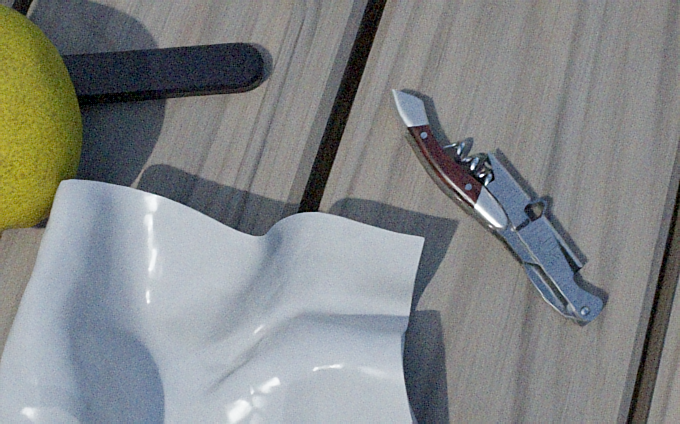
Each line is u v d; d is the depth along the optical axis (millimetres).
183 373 400
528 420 398
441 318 410
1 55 362
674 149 432
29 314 359
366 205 424
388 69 442
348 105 1235
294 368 381
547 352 406
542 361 405
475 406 400
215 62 432
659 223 422
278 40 445
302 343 384
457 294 413
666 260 449
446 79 441
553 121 435
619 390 402
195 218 382
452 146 428
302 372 380
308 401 383
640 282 415
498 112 436
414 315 410
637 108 438
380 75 441
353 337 378
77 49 443
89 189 378
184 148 430
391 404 369
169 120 433
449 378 403
